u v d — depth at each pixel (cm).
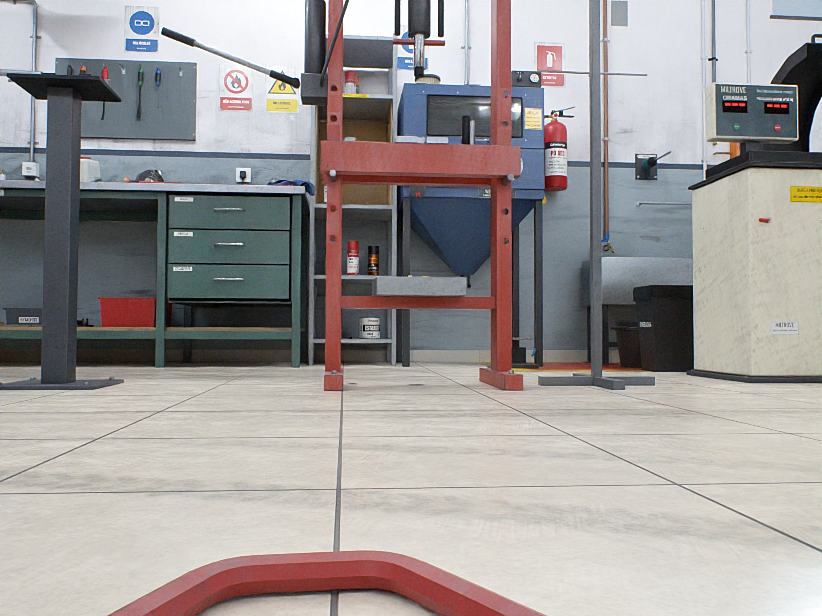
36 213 403.4
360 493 80.3
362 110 404.7
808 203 264.5
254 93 422.2
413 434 126.4
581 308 434.2
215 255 351.2
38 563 55.9
